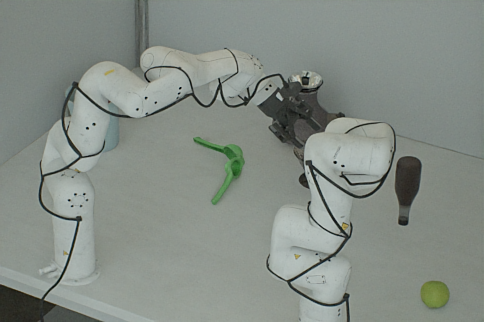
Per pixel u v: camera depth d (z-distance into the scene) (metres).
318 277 2.888
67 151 3.092
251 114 3.987
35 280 3.300
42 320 3.253
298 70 3.955
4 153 3.714
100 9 3.915
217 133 3.891
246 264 3.367
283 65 3.972
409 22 3.690
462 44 3.649
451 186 3.691
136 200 3.591
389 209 3.589
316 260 2.895
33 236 3.442
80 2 3.809
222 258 3.385
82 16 3.842
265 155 3.798
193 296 3.253
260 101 3.375
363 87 3.877
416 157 3.812
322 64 3.903
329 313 2.946
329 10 3.793
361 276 3.339
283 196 3.627
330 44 3.852
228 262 3.372
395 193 3.655
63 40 3.794
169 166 3.736
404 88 3.812
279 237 2.871
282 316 3.199
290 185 3.673
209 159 3.772
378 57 3.798
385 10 3.706
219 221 3.520
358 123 2.898
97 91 3.055
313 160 2.773
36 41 3.676
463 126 3.787
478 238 3.489
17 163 3.727
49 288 3.236
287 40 3.917
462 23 3.615
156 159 3.765
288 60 3.953
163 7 4.070
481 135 3.774
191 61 3.147
